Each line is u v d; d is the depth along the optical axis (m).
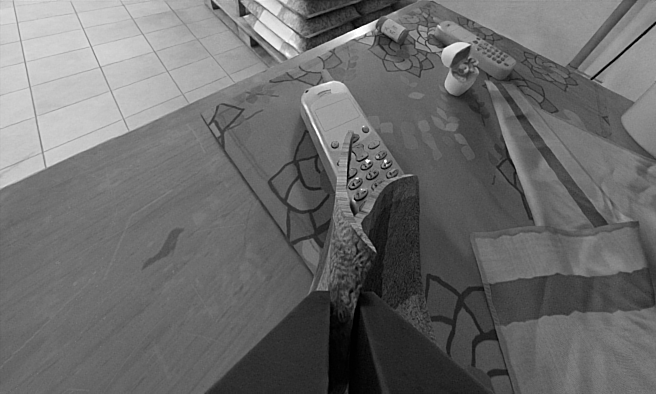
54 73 1.066
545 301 0.150
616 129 0.313
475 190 0.204
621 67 0.826
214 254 0.140
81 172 0.158
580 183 0.230
